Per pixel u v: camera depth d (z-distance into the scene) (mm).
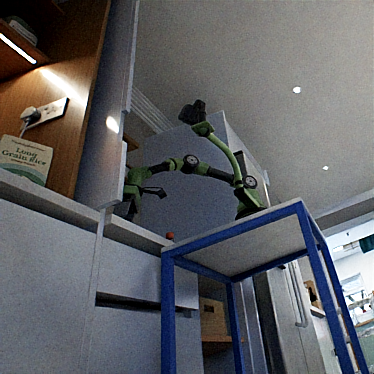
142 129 2368
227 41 2200
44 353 577
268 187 2521
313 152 3634
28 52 1141
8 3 1293
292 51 2435
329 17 2299
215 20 2056
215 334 1309
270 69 2507
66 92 1056
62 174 843
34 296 597
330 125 3328
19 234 613
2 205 602
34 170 753
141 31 1967
